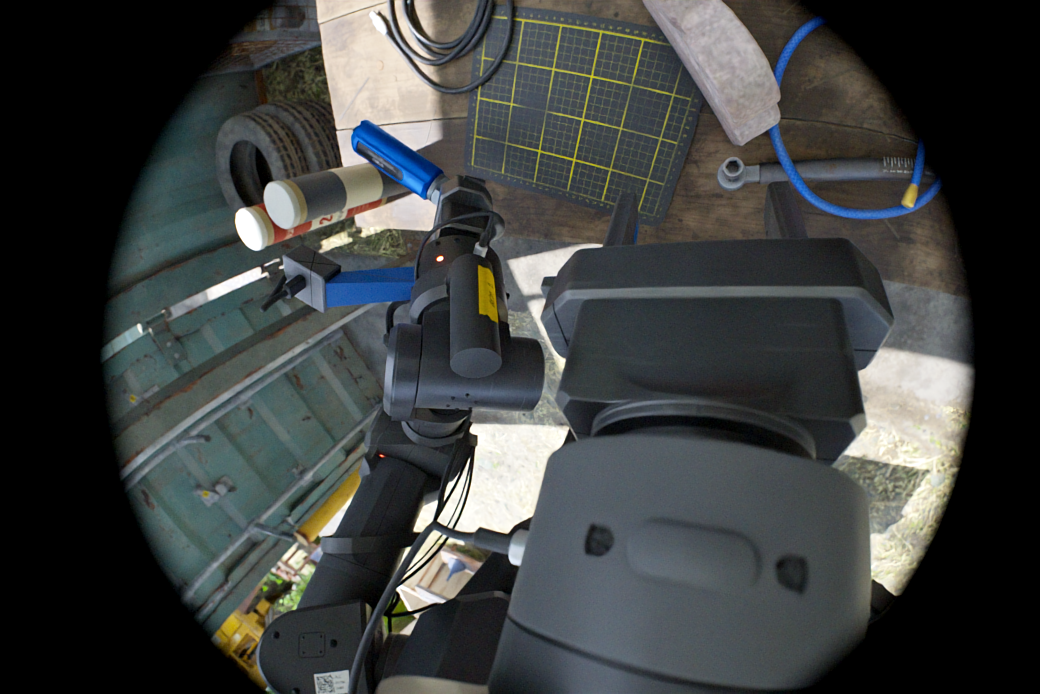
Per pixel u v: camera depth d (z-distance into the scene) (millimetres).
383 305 2019
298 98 1565
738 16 345
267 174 1633
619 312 123
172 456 1415
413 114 539
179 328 1507
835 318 98
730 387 95
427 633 323
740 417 86
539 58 438
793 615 54
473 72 474
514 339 308
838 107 352
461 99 503
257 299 1870
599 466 81
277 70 1525
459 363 249
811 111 366
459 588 2935
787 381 92
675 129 426
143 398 1329
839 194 394
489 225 313
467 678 282
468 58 471
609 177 483
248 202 1543
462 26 451
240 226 449
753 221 447
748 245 119
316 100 1472
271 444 1795
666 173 455
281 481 1795
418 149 565
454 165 557
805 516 63
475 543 125
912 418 1261
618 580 65
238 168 1482
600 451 83
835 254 107
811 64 341
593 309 127
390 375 262
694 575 59
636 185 476
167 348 1443
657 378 104
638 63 404
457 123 522
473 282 275
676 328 113
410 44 485
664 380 103
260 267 1814
